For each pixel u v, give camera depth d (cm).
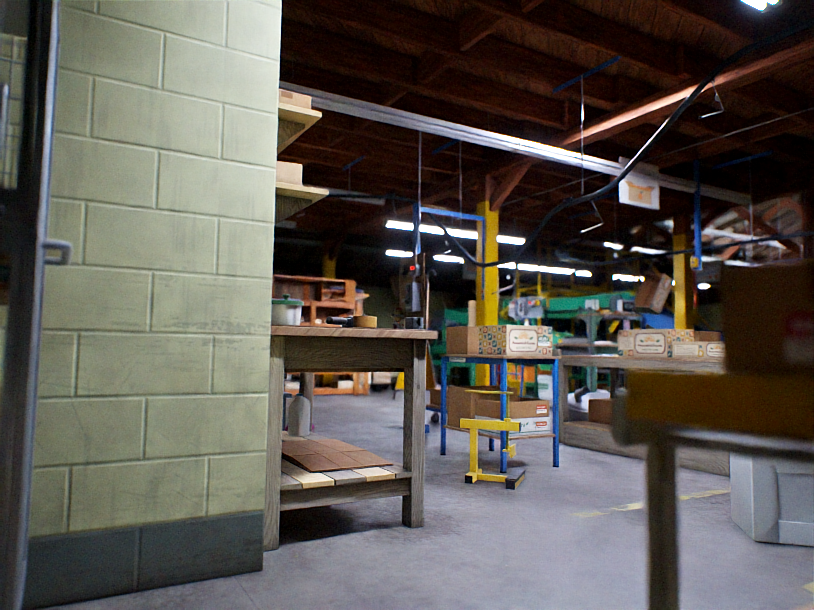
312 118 246.7
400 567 212.1
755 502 248.6
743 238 1373.4
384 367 257.7
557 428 402.0
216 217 206.6
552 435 399.7
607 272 1205.6
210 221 205.5
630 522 272.7
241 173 211.9
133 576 186.9
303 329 235.7
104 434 185.4
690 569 214.7
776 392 76.7
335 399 888.0
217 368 203.7
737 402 81.0
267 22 220.2
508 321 1108.9
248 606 178.4
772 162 752.8
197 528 197.2
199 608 176.5
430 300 1673.3
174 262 198.8
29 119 123.9
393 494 256.1
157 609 175.4
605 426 476.5
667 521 99.2
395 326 591.5
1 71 177.7
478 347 409.6
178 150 201.7
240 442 206.0
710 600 188.1
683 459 404.2
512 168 674.0
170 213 199.1
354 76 537.9
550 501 308.3
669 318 909.3
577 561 221.0
